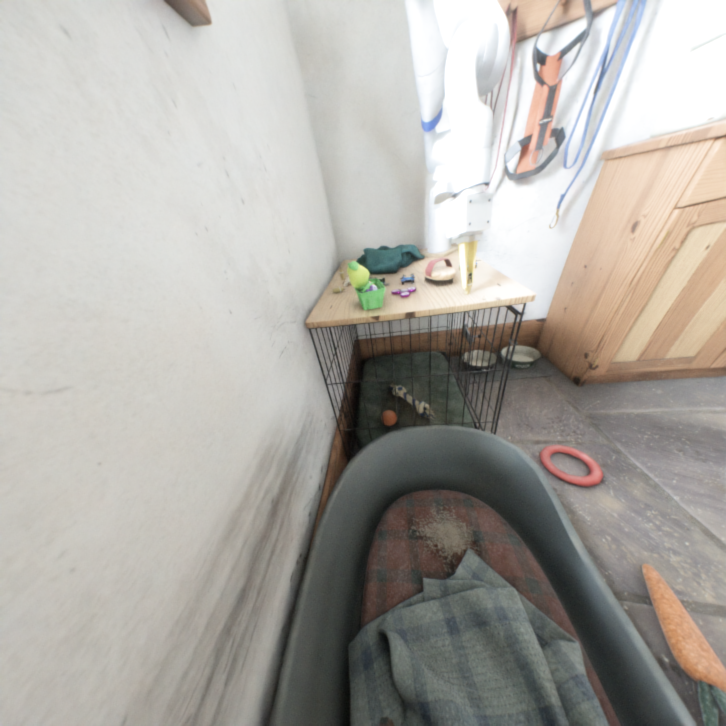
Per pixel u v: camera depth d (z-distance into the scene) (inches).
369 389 51.81
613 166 42.00
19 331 8.09
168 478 11.52
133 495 10.28
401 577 26.15
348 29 37.97
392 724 20.53
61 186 9.51
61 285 8.99
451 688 20.51
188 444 12.47
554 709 19.07
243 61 22.95
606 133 42.86
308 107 41.28
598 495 33.86
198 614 13.06
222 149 18.03
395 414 41.96
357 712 21.24
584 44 38.74
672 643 23.93
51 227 9.05
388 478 33.51
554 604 24.20
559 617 23.62
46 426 8.34
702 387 46.67
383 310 26.13
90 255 9.80
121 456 9.95
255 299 19.08
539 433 41.75
